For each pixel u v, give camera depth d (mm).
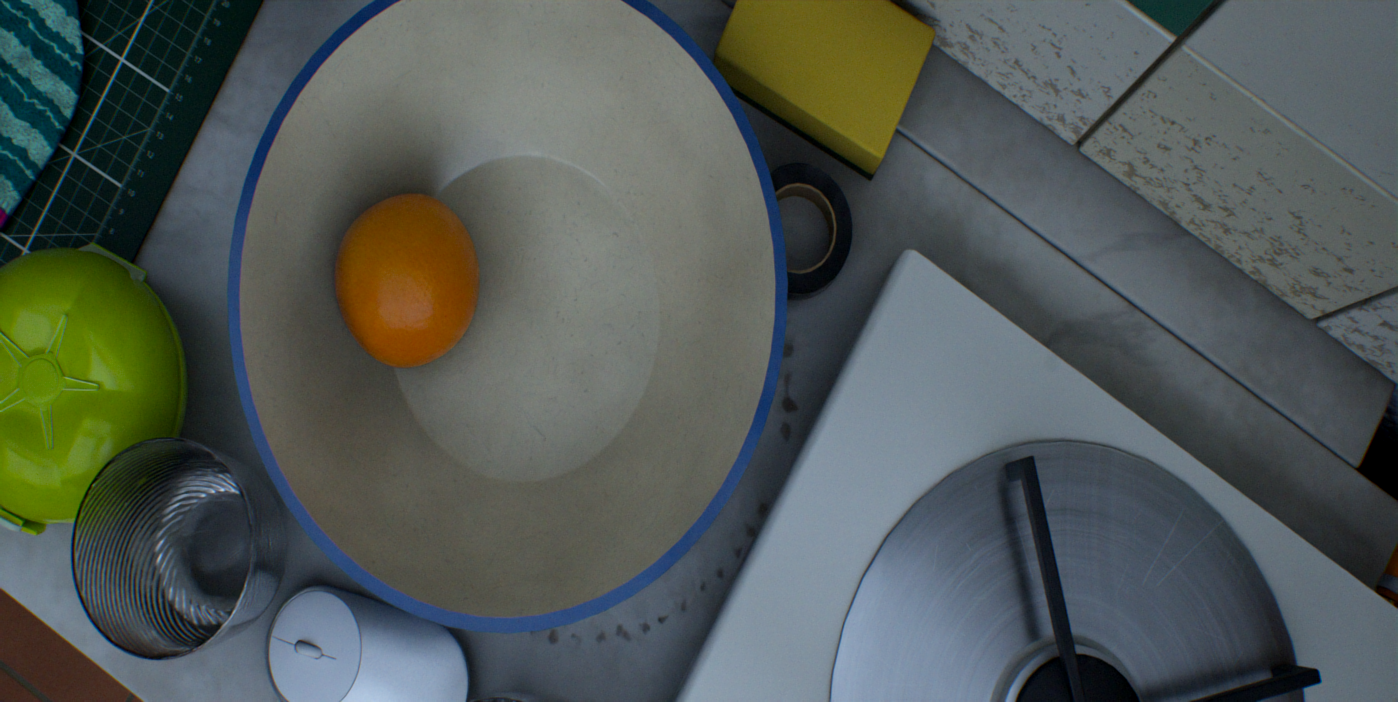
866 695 650
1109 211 733
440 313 653
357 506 657
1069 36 638
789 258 728
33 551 710
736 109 649
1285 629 654
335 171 684
